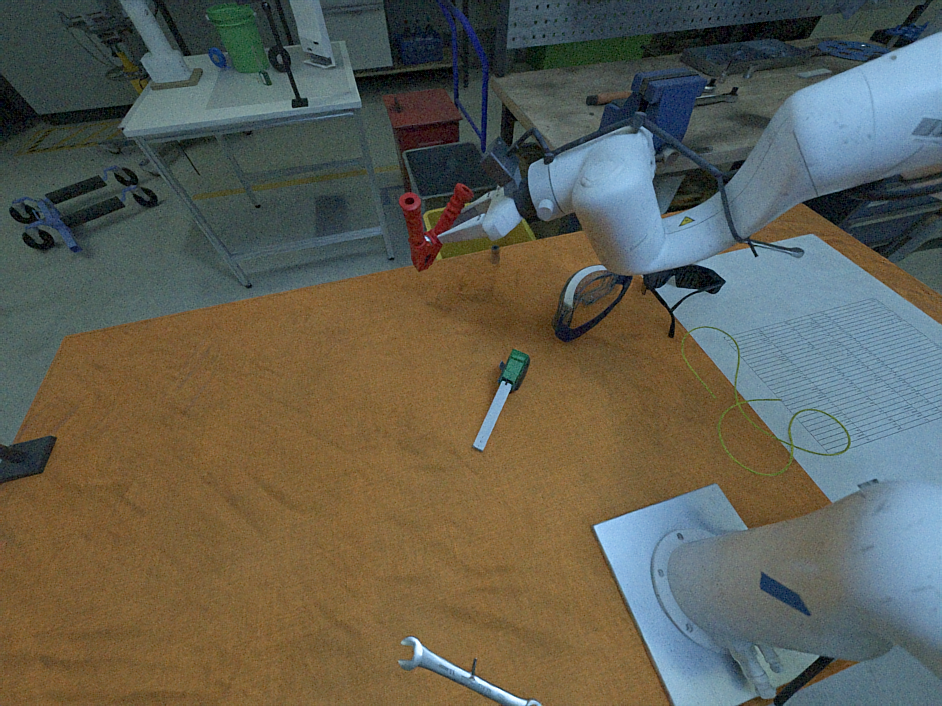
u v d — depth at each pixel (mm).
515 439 545
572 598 427
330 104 1323
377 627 414
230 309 717
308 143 2857
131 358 649
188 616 423
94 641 410
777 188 282
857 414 559
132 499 503
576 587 433
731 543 334
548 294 726
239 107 1321
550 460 525
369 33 2994
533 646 401
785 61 1272
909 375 599
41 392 609
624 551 445
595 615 417
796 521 276
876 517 205
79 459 538
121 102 3114
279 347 658
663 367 618
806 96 255
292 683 386
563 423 559
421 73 3760
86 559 460
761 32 1636
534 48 3683
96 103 3077
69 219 2092
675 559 415
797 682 335
